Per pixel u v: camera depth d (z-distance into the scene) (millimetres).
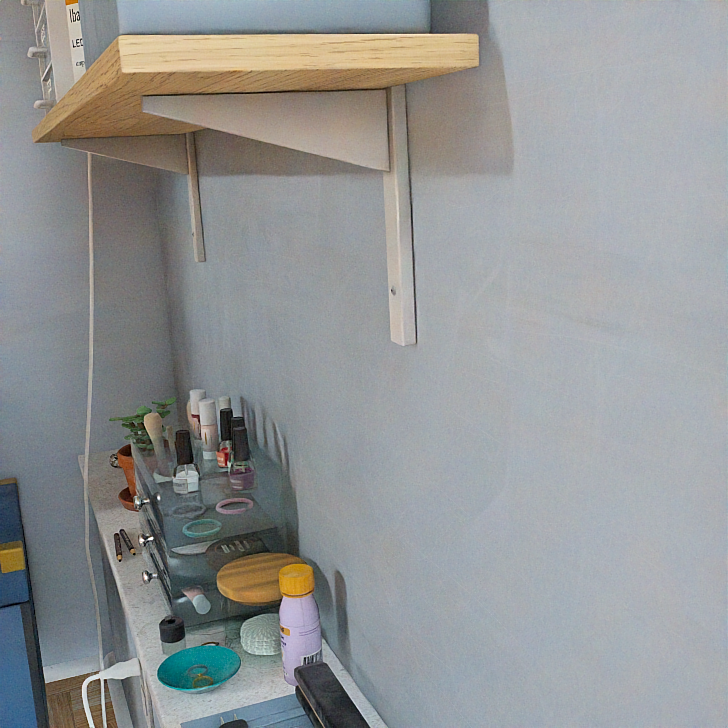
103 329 1694
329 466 918
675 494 429
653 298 426
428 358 666
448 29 575
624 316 447
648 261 426
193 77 491
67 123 877
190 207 1341
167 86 536
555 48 472
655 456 439
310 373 937
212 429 1159
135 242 1687
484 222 564
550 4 472
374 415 782
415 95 631
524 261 527
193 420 1212
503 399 570
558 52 470
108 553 1274
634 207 430
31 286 1635
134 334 1716
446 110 591
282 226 963
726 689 413
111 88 530
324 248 848
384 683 846
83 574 1762
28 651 1350
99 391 1711
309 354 932
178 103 595
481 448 606
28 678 1358
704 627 422
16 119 1578
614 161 440
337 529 919
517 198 525
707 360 398
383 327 738
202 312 1418
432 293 645
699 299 398
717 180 379
